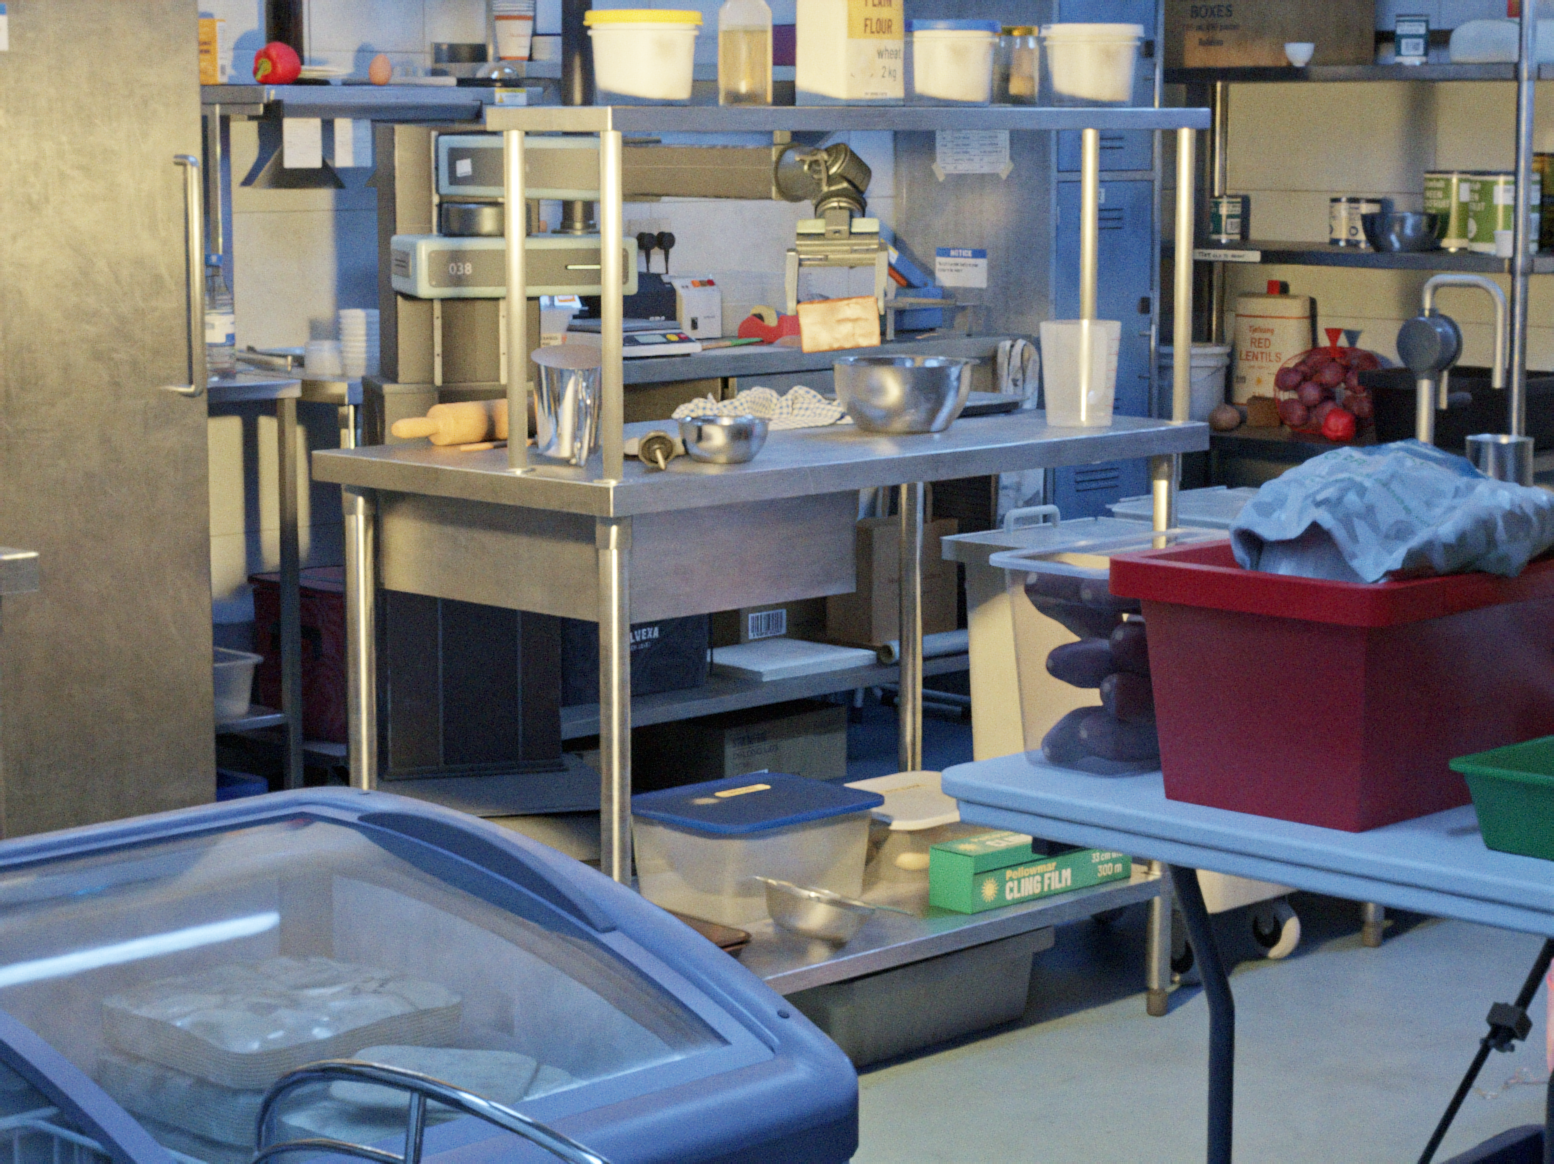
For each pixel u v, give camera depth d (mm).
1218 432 7797
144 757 5303
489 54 6524
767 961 4515
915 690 5356
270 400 6325
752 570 4399
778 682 6620
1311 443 7549
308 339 6374
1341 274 8070
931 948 4660
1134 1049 4888
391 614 5445
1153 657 2994
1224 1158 3202
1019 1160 4368
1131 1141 4449
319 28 6321
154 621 5291
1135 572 2956
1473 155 7778
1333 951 5463
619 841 4218
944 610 7051
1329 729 2871
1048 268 7191
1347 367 7838
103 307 5166
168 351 5259
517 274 4230
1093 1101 4630
